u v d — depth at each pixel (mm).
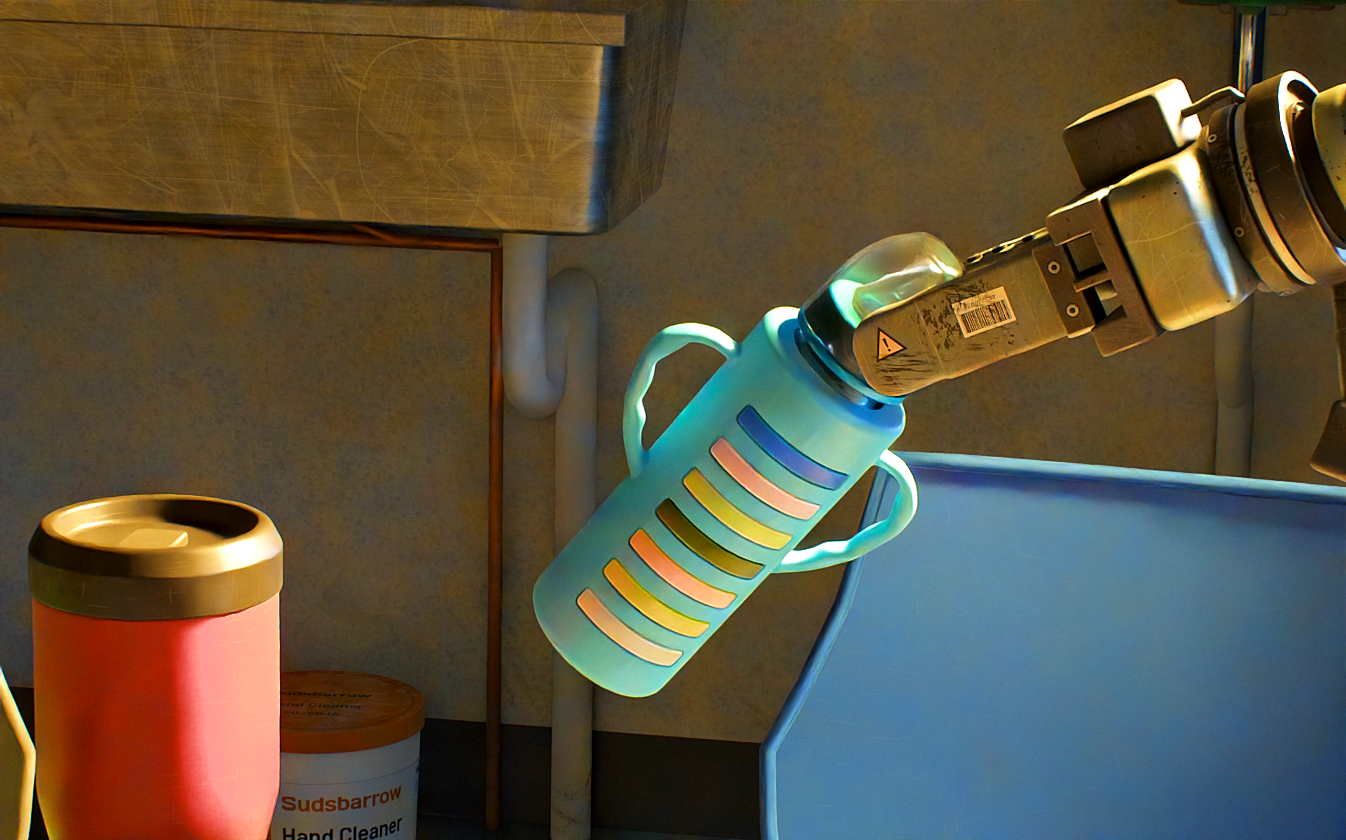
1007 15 3439
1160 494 1758
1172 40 3415
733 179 3520
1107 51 3428
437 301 3600
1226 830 1756
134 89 3178
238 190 3188
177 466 3687
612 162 3135
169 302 3652
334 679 3572
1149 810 1766
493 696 3643
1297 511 1740
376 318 3615
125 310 3662
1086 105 3442
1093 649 1767
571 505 3565
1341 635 1733
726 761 3644
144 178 3201
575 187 3130
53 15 3164
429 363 3615
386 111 3141
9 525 3734
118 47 3168
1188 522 1755
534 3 3408
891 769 1788
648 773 3662
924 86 3467
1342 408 1186
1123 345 1183
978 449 3530
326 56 3136
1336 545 1733
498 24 3093
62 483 3714
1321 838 1741
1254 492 1743
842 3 3465
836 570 3582
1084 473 1761
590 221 3142
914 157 3483
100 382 3683
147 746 1188
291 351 3639
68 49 3178
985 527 1772
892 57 3467
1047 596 1770
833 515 3571
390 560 3665
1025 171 3466
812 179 3506
